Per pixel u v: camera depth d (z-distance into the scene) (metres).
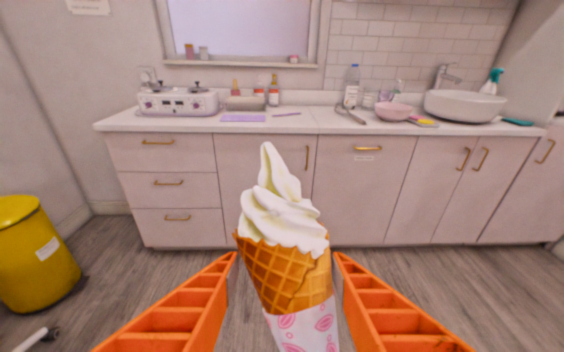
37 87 1.338
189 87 1.376
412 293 1.276
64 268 1.170
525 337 1.092
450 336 0.079
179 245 1.387
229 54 1.349
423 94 1.444
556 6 1.079
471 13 1.247
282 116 1.189
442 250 1.561
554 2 1.086
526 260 1.505
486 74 1.408
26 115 1.309
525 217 1.404
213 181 1.177
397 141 1.113
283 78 1.375
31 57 1.263
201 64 1.300
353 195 1.262
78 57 1.273
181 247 1.489
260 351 1.011
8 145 1.220
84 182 1.660
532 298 1.269
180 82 1.360
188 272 1.354
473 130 1.079
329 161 1.151
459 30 1.284
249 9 1.267
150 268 1.371
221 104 1.348
